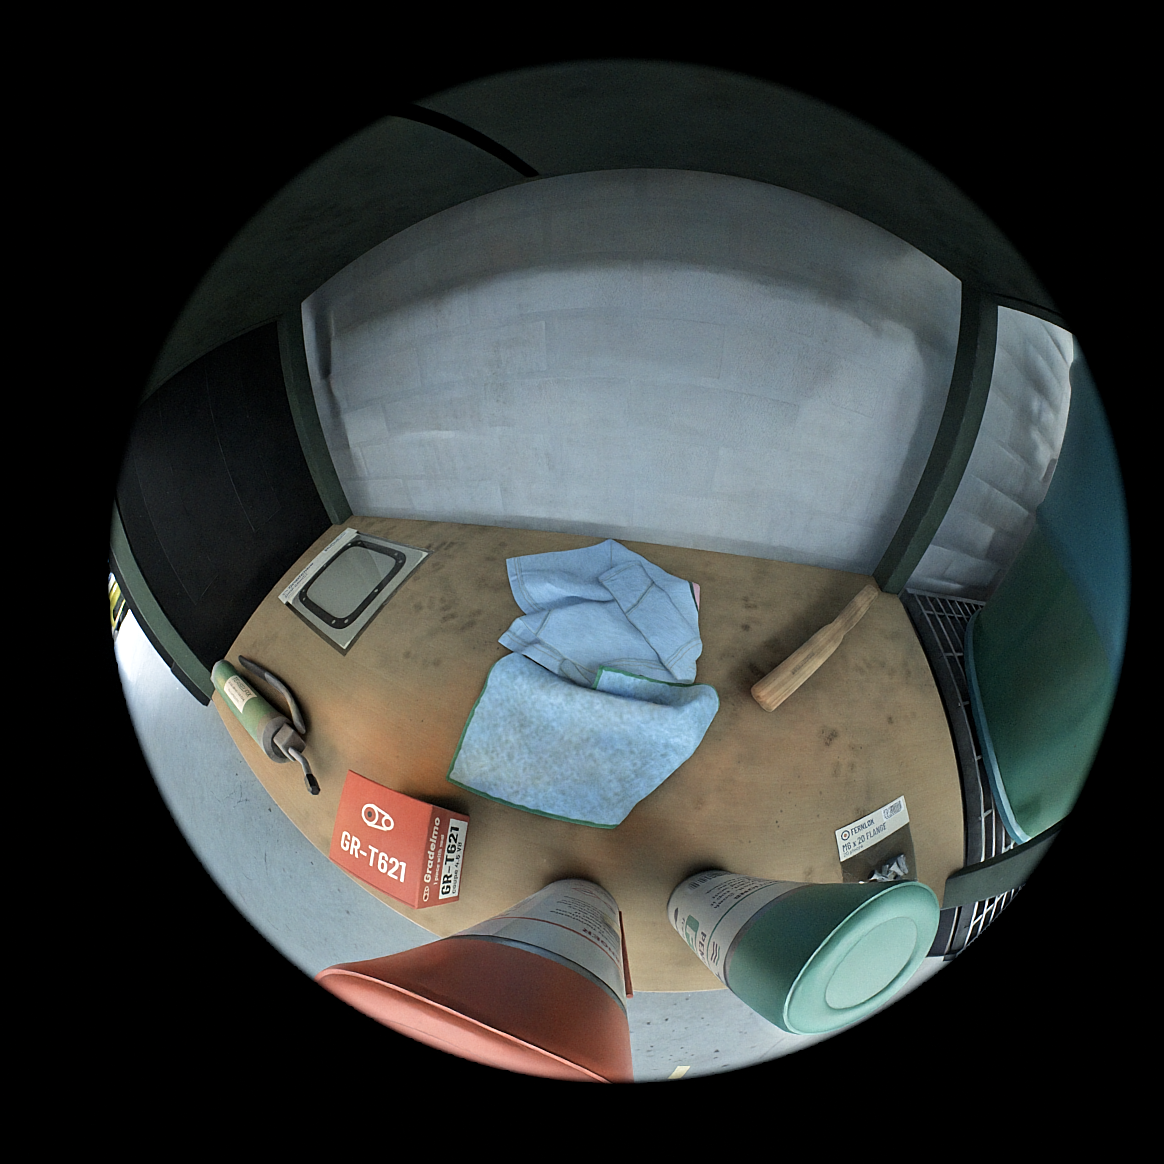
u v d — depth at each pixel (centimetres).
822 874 14.1
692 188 17.3
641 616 33.2
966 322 12.2
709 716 25.3
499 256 26.3
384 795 14.0
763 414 37.2
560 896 10.2
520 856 17.2
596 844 18.6
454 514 58.7
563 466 48.3
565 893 11.0
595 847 18.4
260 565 36.4
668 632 31.5
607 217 22.1
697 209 19.7
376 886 8.5
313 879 13.7
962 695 27.6
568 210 21.4
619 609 33.9
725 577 41.8
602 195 19.5
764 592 39.7
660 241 23.9
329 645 30.0
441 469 51.9
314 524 51.6
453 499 56.0
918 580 47.8
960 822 11.4
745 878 11.1
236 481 26.7
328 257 12.4
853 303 22.9
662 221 21.8
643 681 29.3
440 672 29.7
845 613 32.1
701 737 23.9
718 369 34.5
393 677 28.4
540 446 46.4
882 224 9.1
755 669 31.1
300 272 10.9
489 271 28.0
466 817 18.5
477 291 30.1
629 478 47.9
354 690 26.2
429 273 27.1
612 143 8.3
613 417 41.7
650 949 11.2
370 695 26.2
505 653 32.2
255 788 20.0
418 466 51.8
